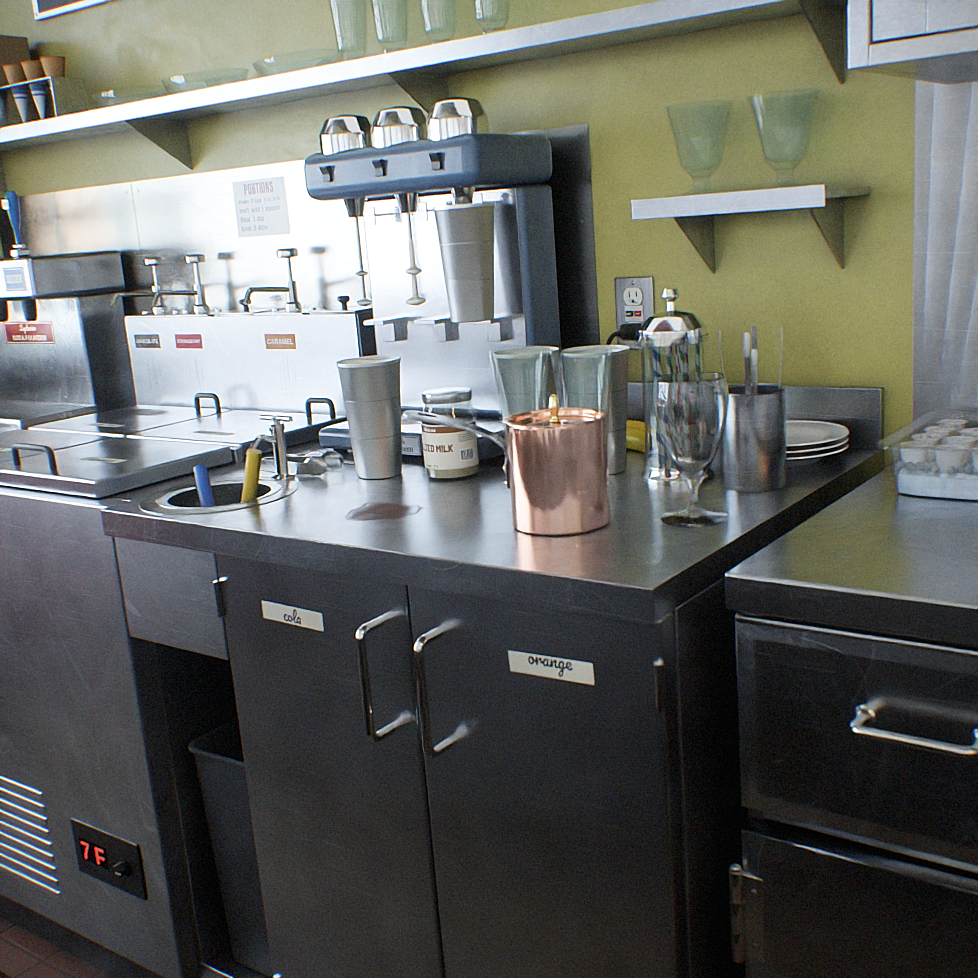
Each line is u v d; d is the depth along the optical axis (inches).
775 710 46.45
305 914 63.86
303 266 89.33
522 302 71.77
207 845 73.08
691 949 50.14
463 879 55.68
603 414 53.56
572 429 51.89
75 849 77.25
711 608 49.04
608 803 49.26
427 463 66.44
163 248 98.56
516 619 49.92
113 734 71.13
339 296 84.99
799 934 48.23
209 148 92.52
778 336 67.97
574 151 73.07
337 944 62.77
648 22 60.21
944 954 44.54
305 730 60.16
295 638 58.93
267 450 78.20
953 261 61.27
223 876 71.55
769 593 45.00
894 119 61.37
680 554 48.78
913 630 41.92
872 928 46.13
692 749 48.63
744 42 65.15
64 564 69.97
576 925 52.00
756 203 59.84
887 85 61.19
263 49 86.66
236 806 68.79
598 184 72.66
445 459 65.61
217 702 72.81
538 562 49.16
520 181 69.95
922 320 62.91
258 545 58.01
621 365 63.06
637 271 72.46
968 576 43.34
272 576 58.87
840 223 63.79
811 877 47.25
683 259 70.42
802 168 64.86
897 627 42.25
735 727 52.05
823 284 65.67
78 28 98.56
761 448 57.64
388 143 69.26
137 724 69.29
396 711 55.74
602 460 53.30
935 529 49.59
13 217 94.82
